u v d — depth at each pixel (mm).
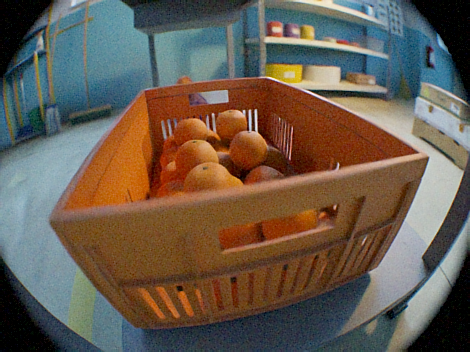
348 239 199
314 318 232
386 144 230
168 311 211
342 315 227
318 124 382
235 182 359
